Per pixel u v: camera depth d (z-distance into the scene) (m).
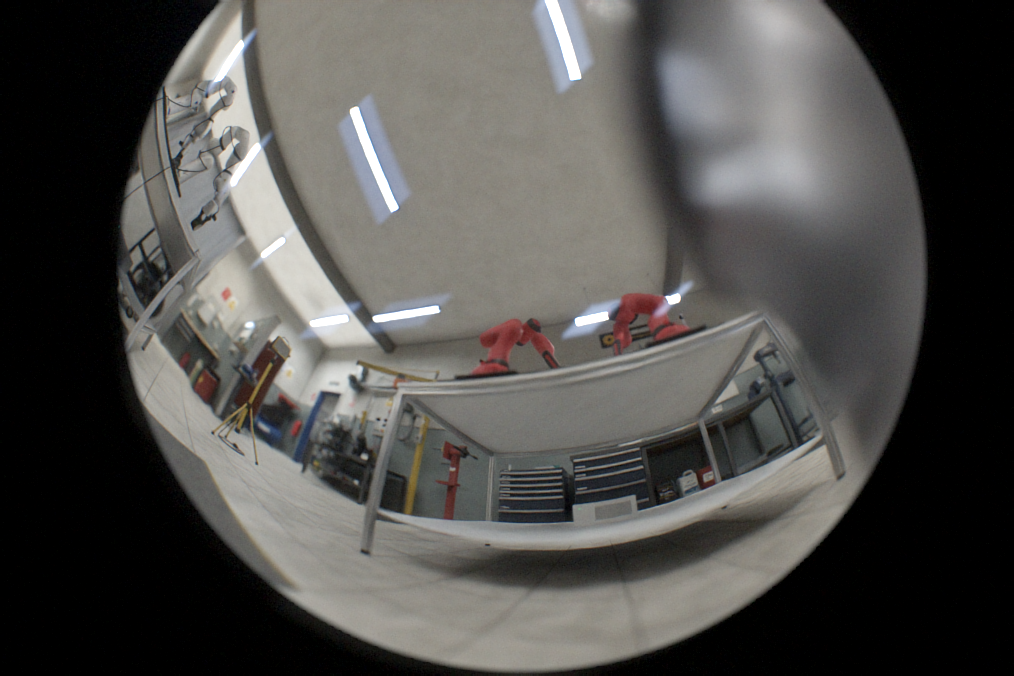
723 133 0.084
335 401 5.134
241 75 1.274
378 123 2.437
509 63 2.110
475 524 0.865
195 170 0.384
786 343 0.091
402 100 2.299
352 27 1.548
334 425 3.117
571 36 1.881
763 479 0.301
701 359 0.911
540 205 3.132
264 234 3.270
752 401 1.541
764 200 0.073
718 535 0.350
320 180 2.798
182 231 0.346
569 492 2.046
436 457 2.731
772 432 1.508
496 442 1.509
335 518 0.609
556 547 0.977
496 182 2.962
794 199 0.053
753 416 1.841
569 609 0.165
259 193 2.752
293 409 3.662
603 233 3.339
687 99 0.097
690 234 0.188
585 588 0.281
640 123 0.152
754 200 0.080
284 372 3.824
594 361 0.924
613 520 0.731
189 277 0.500
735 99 0.064
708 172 0.110
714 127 0.087
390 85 2.163
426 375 4.084
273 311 3.977
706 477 1.314
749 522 0.296
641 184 0.166
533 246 3.481
